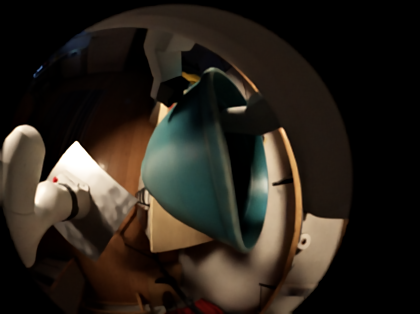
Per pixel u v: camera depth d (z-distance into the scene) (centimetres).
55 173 26.2
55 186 14.2
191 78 72.6
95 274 69.0
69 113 84.6
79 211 25.3
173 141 5.4
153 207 40.6
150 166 8.8
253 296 27.2
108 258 85.7
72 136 88.6
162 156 6.7
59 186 16.3
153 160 8.1
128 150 124.2
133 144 128.5
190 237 45.0
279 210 38.9
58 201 13.6
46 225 8.1
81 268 62.0
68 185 22.3
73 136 89.4
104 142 110.8
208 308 40.8
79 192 26.1
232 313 28.1
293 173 19.0
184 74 71.1
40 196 9.3
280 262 26.7
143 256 105.7
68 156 30.6
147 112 146.7
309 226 19.2
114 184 39.5
